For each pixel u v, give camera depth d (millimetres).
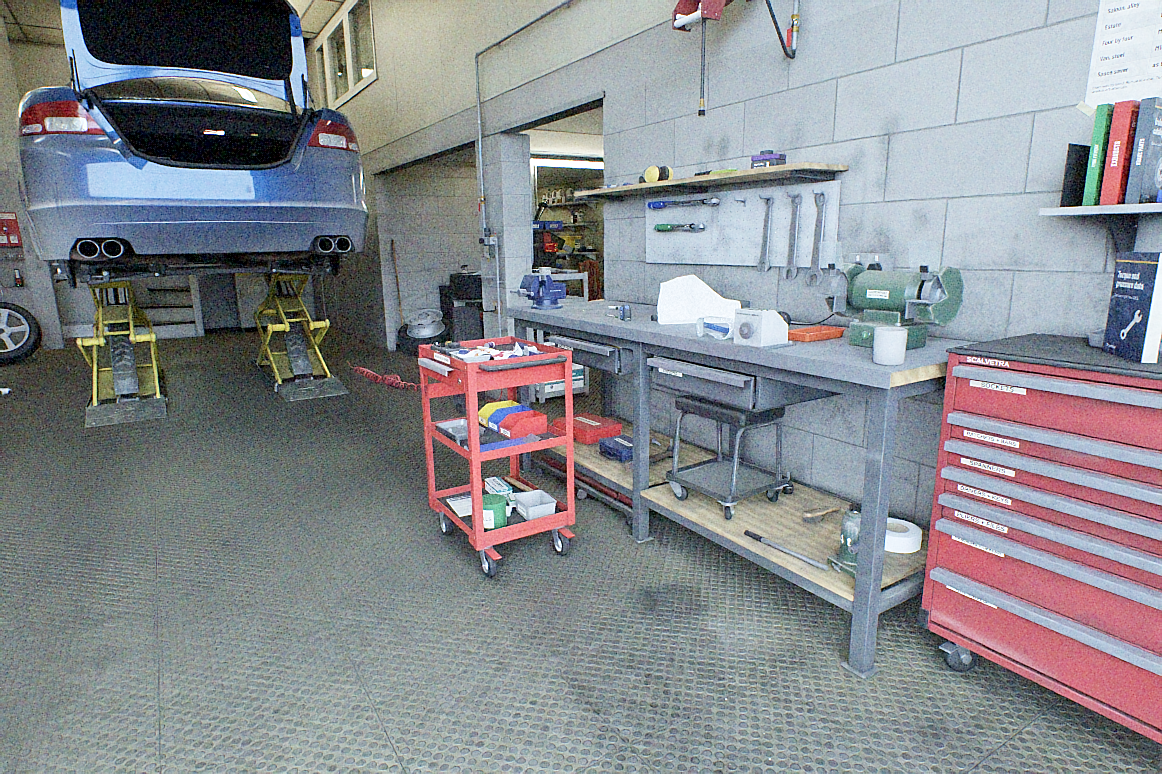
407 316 7629
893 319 1985
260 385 6031
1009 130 1959
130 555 2734
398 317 8089
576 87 3815
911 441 2349
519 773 1577
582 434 3359
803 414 2739
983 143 2024
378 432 4457
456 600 2345
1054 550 1582
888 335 1730
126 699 1861
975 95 2025
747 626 2157
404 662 2003
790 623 2169
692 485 2489
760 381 2091
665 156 3249
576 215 10495
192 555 2724
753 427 2369
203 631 2184
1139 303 1481
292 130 4121
